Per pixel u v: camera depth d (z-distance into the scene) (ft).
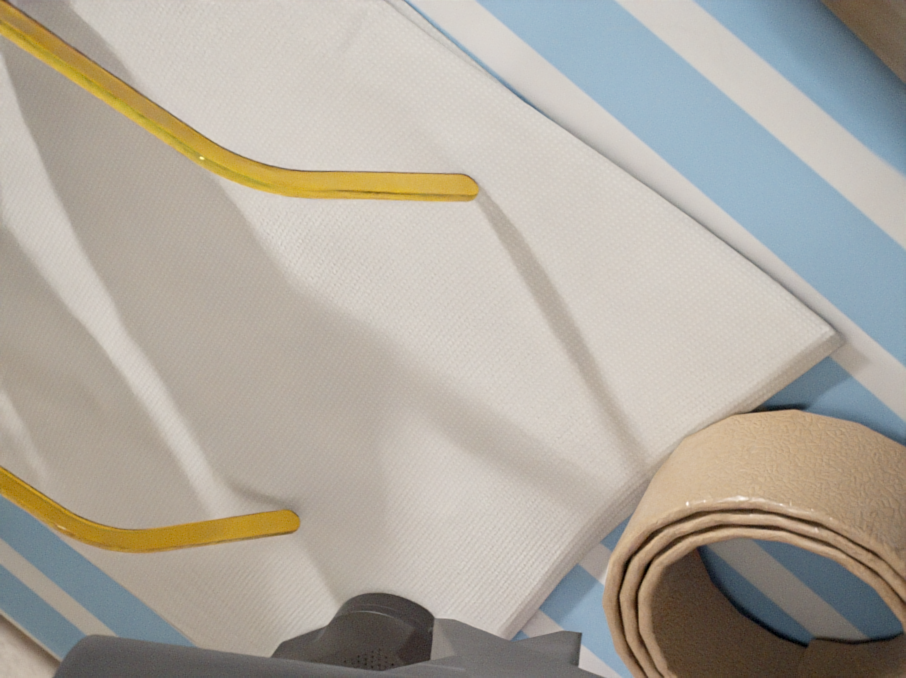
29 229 1.700
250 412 1.709
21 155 1.652
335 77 1.454
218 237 1.604
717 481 1.399
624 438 1.532
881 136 1.312
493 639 0.471
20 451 1.888
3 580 2.039
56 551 1.967
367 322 1.585
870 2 4.010
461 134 1.432
